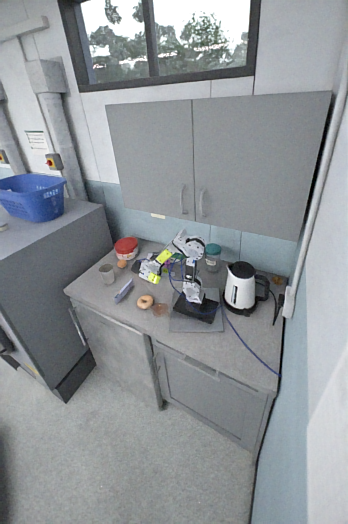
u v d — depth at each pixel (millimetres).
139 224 1642
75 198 1673
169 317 1053
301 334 568
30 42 1371
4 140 1795
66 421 1413
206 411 1192
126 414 1430
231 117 742
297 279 773
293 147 696
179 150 885
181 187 959
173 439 1313
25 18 1311
